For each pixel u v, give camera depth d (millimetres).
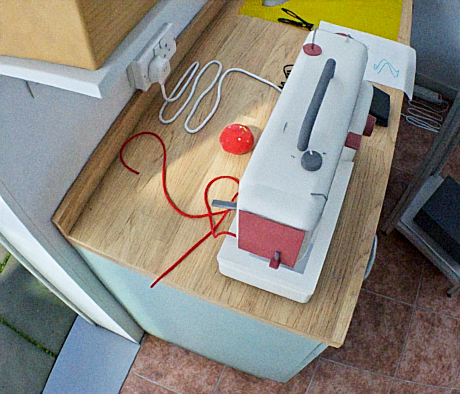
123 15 386
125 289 1019
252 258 700
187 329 1143
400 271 1713
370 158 906
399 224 1670
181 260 787
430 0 1751
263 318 740
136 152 916
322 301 749
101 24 357
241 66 1049
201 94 992
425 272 1706
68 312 1629
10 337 1554
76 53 368
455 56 1970
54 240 805
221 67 1039
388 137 936
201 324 1008
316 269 689
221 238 813
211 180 872
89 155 839
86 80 379
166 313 1064
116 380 1489
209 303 805
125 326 1366
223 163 899
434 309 1618
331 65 583
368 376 1492
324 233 722
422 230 1642
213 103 985
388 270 1717
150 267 784
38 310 1627
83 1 314
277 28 1132
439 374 1465
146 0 416
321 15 1170
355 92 627
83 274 973
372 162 901
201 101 988
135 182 877
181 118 962
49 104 654
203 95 992
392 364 1510
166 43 894
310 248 708
